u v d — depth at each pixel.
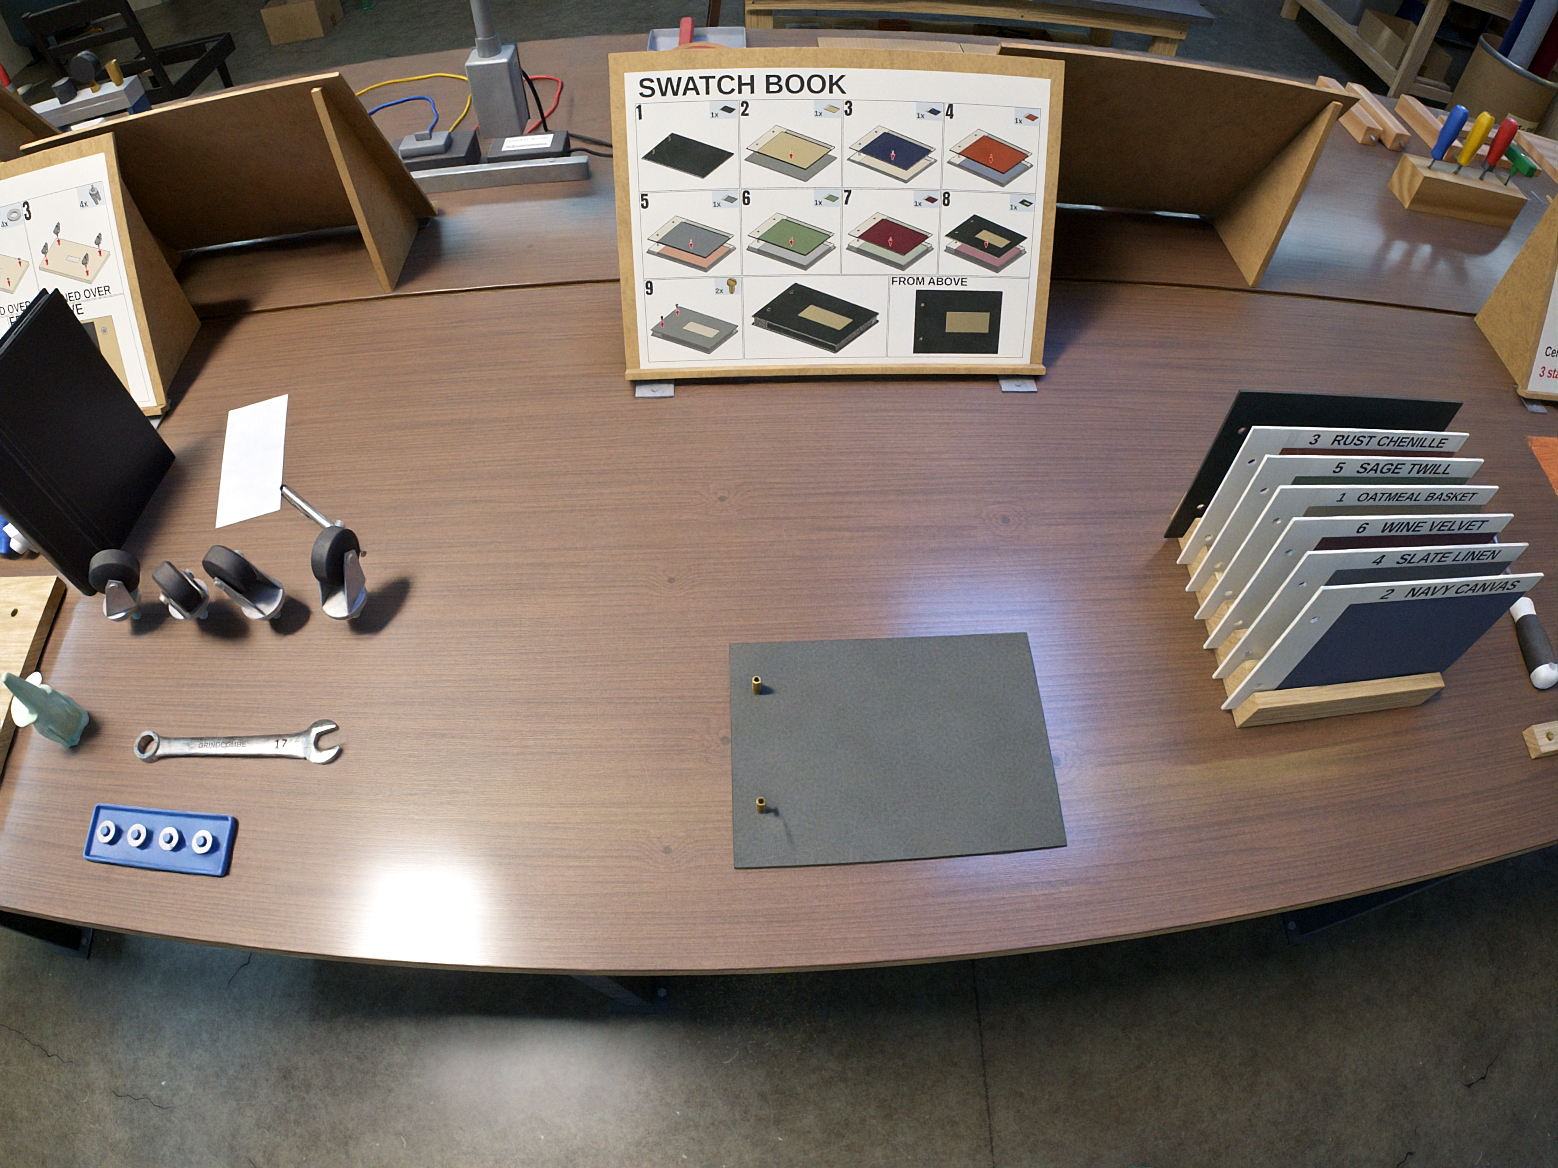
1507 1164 1.059
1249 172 0.977
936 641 0.726
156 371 0.848
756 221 0.820
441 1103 1.200
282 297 0.989
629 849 0.628
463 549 0.776
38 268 0.773
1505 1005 1.232
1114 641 0.731
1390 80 3.137
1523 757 0.655
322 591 0.692
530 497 0.810
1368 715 0.687
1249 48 3.515
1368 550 0.561
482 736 0.675
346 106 0.798
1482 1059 1.180
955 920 0.600
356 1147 1.144
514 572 0.763
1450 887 1.378
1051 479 0.831
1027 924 0.597
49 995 1.214
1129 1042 1.267
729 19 3.344
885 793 0.652
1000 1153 1.174
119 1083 1.146
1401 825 0.627
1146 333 0.959
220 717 0.673
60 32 3.597
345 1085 1.201
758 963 0.582
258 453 0.840
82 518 0.710
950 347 0.890
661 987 1.324
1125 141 0.931
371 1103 1.188
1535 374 0.917
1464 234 1.163
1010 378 0.904
